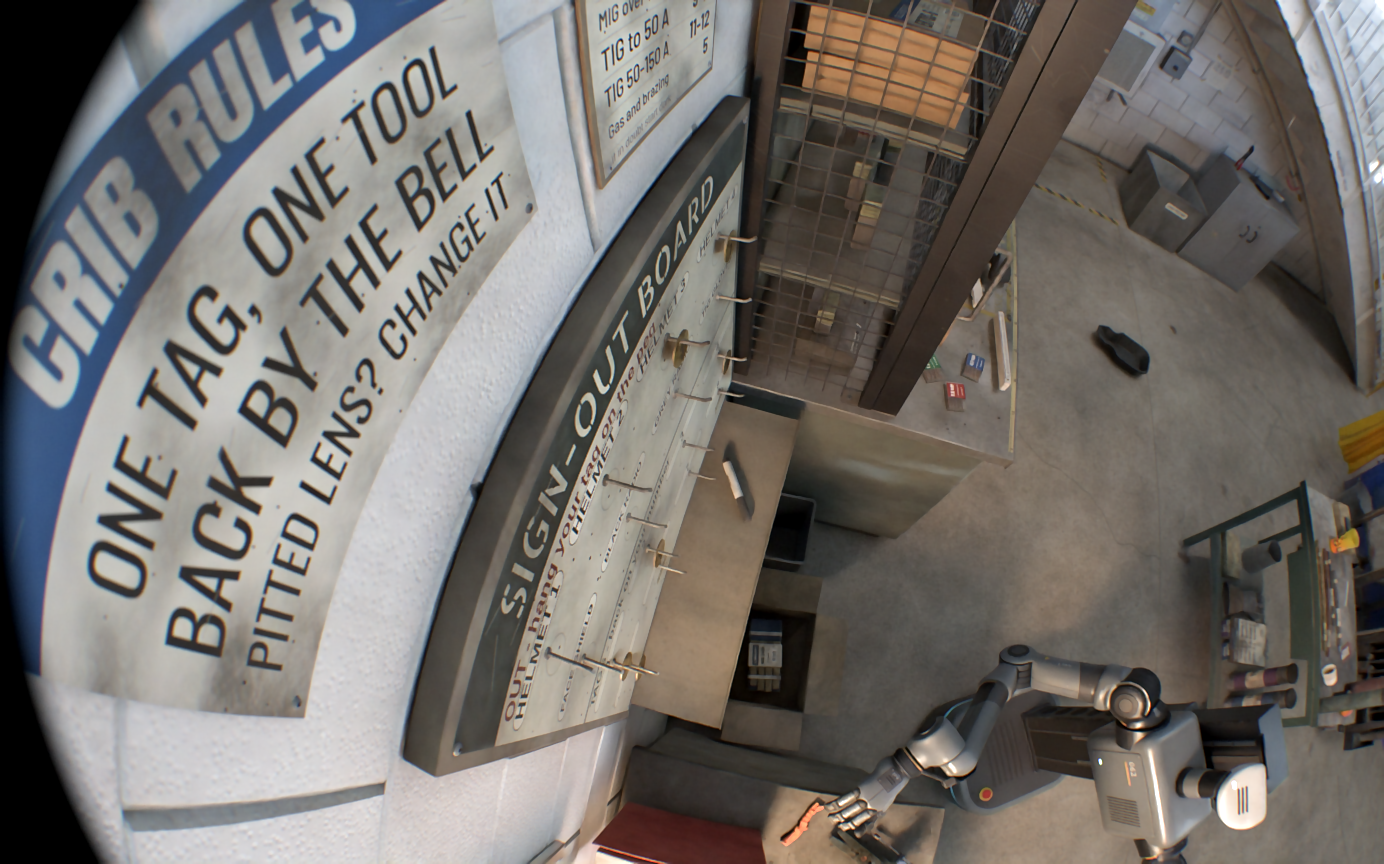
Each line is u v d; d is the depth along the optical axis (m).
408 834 0.203
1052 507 2.237
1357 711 1.852
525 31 0.167
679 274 0.490
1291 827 1.739
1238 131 2.968
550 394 0.316
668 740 1.235
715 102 0.474
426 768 0.208
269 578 0.113
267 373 0.102
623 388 0.434
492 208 0.210
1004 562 2.091
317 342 0.125
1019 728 1.586
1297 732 1.991
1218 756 0.802
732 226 0.636
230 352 0.083
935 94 0.514
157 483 0.057
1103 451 2.422
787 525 1.961
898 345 0.948
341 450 0.152
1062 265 2.942
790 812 0.950
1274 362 3.195
